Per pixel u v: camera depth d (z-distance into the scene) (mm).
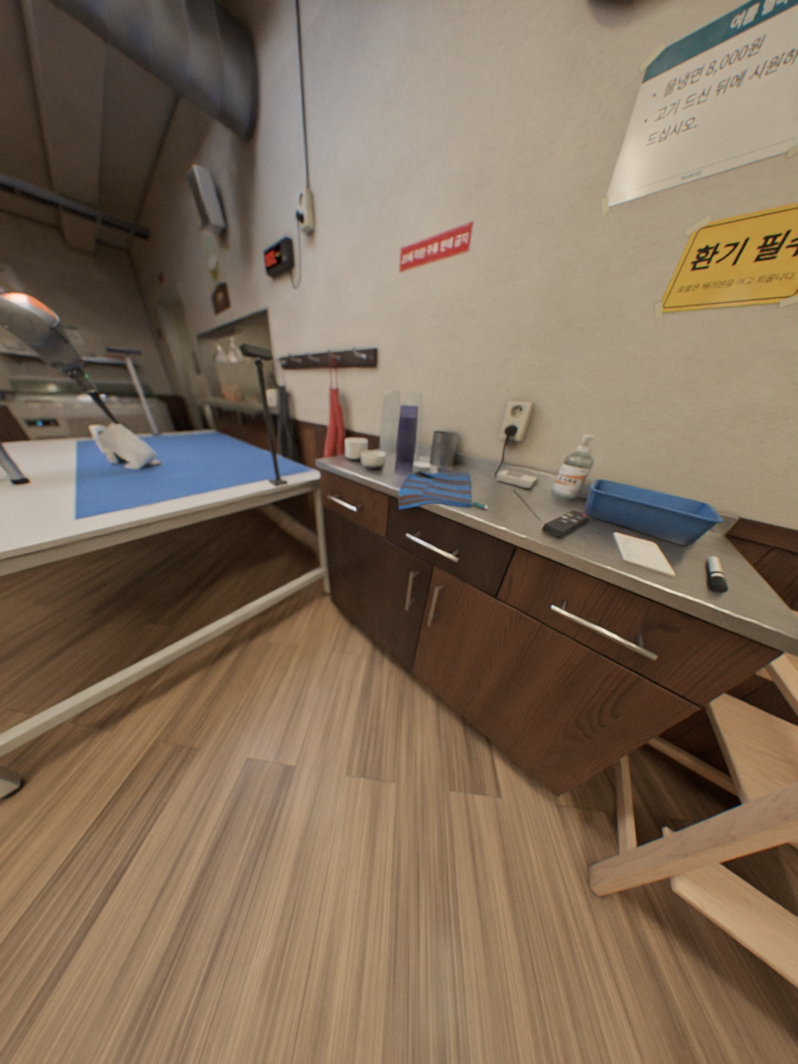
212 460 1241
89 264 3008
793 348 449
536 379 744
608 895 603
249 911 553
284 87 948
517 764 838
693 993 493
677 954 533
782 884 624
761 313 459
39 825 633
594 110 503
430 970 505
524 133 581
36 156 1847
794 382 460
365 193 886
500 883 613
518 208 636
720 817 433
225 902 561
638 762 856
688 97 431
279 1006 461
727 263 465
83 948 493
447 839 677
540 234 626
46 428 2882
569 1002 481
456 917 566
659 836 698
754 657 340
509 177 626
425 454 1095
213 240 1683
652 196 495
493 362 806
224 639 1188
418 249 834
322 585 1580
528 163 594
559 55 506
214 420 3047
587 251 583
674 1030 459
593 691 522
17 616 1193
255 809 702
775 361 467
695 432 568
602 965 519
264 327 4707
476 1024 458
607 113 494
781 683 436
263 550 1868
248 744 837
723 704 575
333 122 871
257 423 2207
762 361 476
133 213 2469
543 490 795
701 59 410
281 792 738
